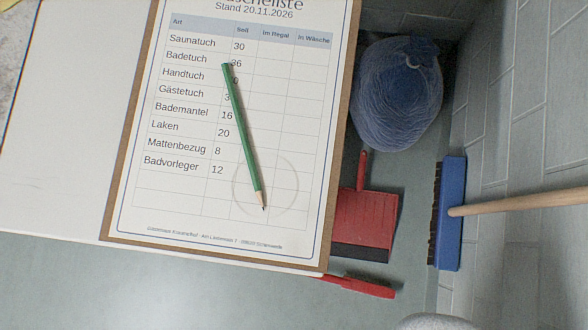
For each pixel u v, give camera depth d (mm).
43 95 424
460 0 1056
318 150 407
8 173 410
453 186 1011
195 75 421
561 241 612
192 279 1245
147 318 1227
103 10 439
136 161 407
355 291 1234
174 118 414
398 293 1232
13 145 415
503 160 839
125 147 410
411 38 900
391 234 1245
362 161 1241
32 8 438
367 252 1249
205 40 428
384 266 1246
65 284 1247
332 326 1218
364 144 1311
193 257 395
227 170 404
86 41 433
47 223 401
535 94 748
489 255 844
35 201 405
